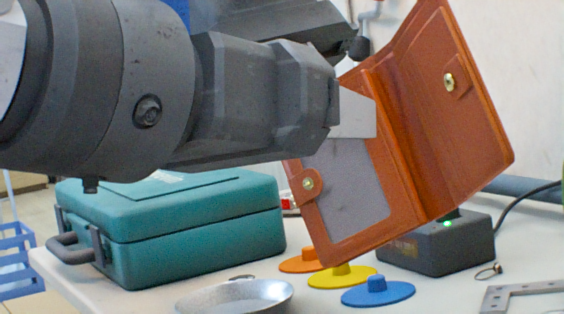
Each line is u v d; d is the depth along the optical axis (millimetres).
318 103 504
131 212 935
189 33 516
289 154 515
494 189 1041
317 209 682
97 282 999
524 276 808
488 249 861
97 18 433
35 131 425
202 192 966
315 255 943
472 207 1070
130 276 941
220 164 545
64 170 451
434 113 609
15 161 438
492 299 753
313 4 718
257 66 500
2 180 6357
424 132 637
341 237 674
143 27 452
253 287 864
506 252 884
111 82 433
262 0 710
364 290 827
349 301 810
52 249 1045
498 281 807
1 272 4036
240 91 489
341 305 814
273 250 995
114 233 941
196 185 990
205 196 963
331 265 678
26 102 421
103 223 972
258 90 499
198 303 851
